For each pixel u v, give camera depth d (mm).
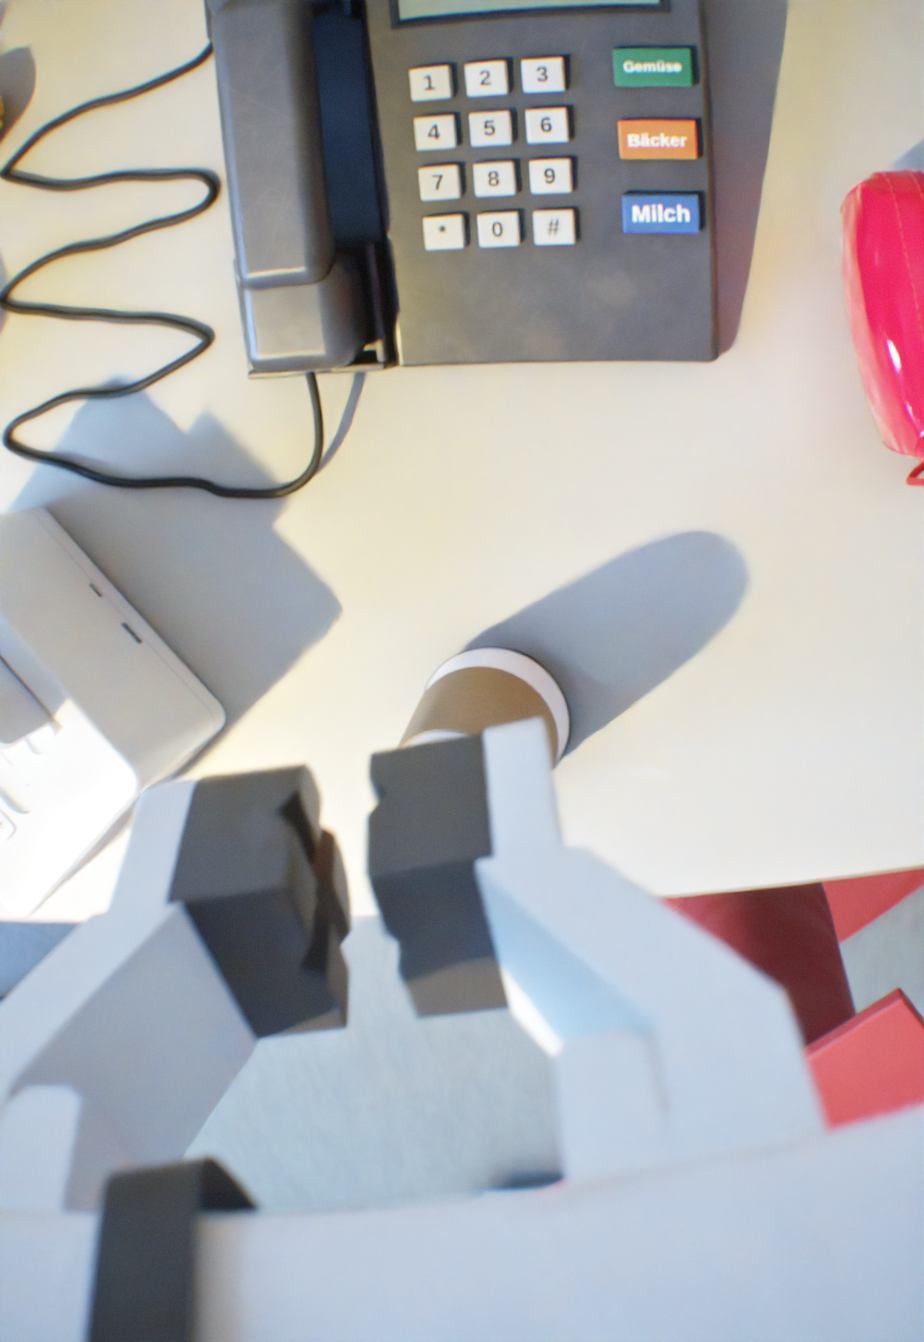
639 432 410
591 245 369
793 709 428
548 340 393
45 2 397
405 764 80
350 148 370
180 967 71
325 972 77
